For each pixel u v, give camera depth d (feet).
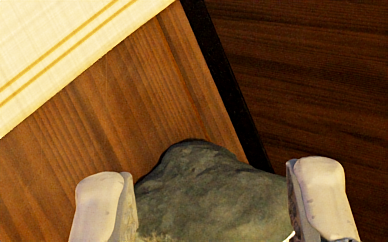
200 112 2.682
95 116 2.458
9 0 2.265
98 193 0.788
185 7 5.648
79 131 2.432
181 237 2.347
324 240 0.723
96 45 2.431
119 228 0.752
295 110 5.502
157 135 2.593
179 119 2.636
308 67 5.203
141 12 2.502
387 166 5.225
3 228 2.321
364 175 5.410
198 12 5.589
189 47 2.632
